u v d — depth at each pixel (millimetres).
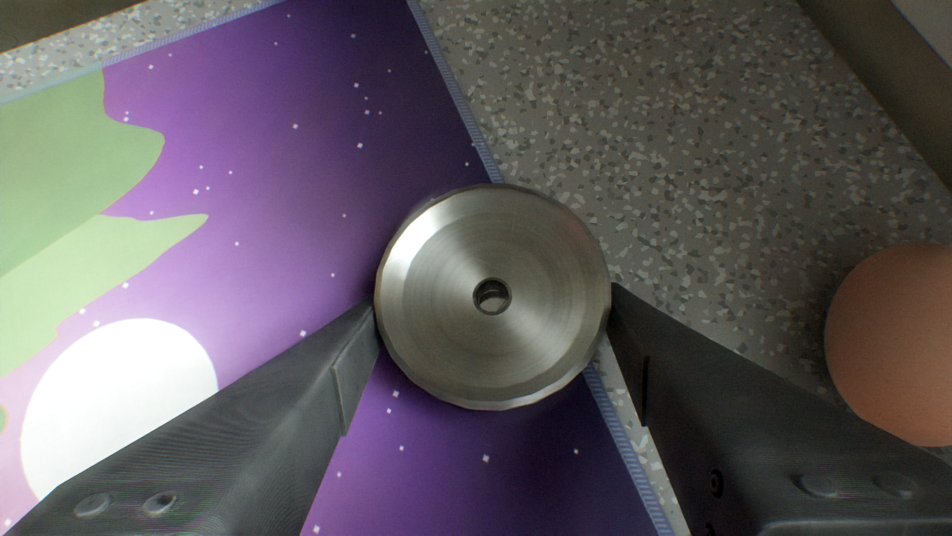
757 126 198
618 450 163
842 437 83
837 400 166
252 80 219
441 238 168
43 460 176
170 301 191
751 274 181
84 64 232
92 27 239
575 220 159
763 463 78
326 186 201
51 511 78
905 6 181
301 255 192
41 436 178
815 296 177
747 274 181
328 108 212
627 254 186
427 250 167
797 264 180
